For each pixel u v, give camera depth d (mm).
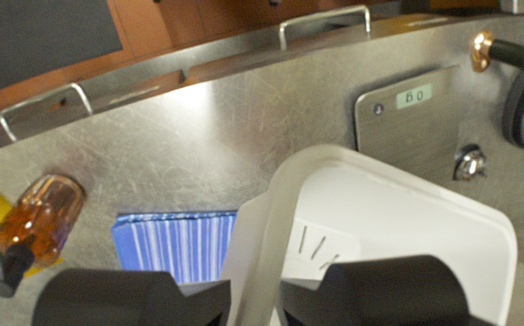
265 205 93
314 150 96
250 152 409
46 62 989
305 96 381
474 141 490
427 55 383
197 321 65
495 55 359
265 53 434
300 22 413
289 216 88
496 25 376
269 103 376
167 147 380
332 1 1090
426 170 467
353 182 108
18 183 360
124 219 413
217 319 88
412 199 111
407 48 372
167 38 1049
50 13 909
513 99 440
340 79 378
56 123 358
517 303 549
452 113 416
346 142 433
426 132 425
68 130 340
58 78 1033
